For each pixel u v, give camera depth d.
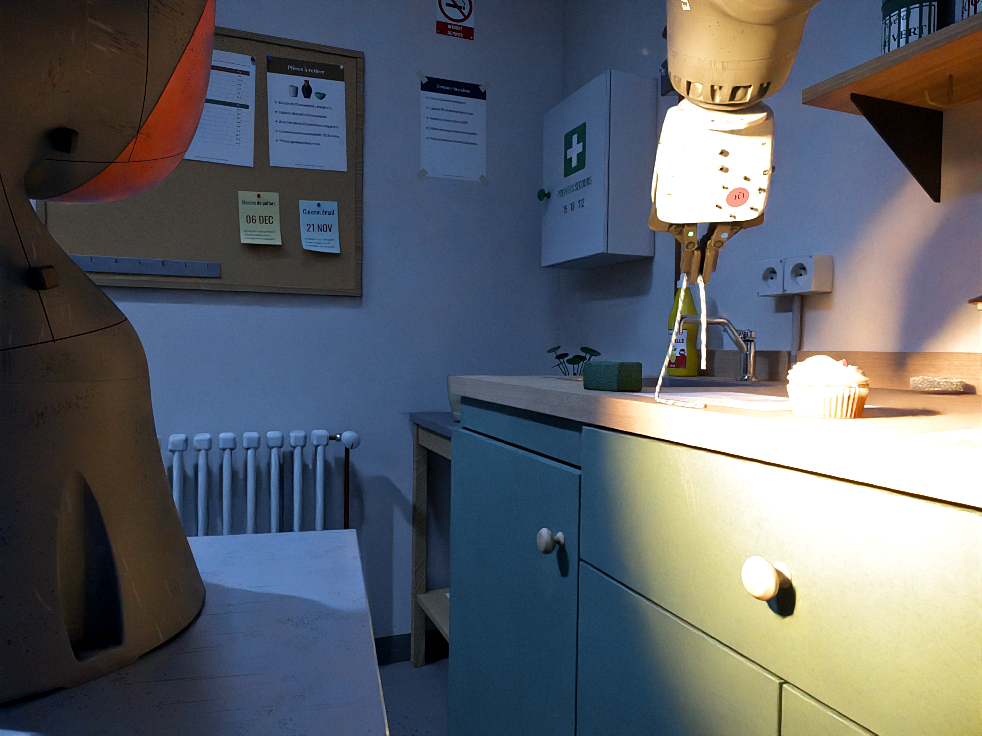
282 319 1.896
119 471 0.403
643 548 0.734
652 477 0.719
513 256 2.150
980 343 0.984
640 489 0.739
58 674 0.348
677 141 0.588
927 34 0.918
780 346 1.336
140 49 0.413
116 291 1.742
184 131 0.482
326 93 1.907
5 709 0.331
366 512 2.000
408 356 2.033
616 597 0.784
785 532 0.549
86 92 0.393
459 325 2.090
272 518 1.819
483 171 2.103
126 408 0.416
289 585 0.507
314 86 1.894
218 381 1.839
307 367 1.925
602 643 0.812
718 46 0.512
